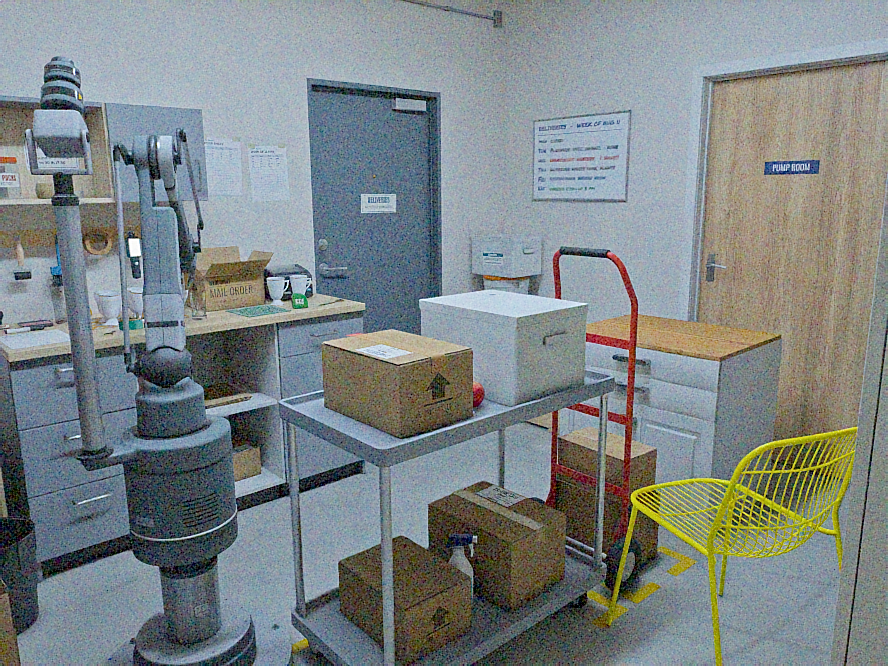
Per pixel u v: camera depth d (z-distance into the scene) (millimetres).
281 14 3488
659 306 3951
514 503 2341
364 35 3825
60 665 2127
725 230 3675
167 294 1876
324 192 3884
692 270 3767
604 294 4228
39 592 2515
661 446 2939
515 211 4687
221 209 3429
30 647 2212
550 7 4236
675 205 3789
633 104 3898
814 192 3316
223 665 1944
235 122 3411
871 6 2968
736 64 3423
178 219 2184
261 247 3601
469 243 4588
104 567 2679
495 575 2151
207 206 3380
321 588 2525
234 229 3489
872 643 864
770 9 3279
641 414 2990
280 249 3675
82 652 2186
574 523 2757
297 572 2079
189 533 1848
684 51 3628
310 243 3790
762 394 3045
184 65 3210
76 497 2601
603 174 4099
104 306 2793
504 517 2246
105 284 3121
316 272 3844
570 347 2099
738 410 2889
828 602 2414
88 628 2306
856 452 848
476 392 1956
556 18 4213
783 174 3412
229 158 3415
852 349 3285
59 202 1611
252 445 3270
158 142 1886
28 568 2283
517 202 4661
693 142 3648
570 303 2136
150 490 1810
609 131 4027
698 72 3575
